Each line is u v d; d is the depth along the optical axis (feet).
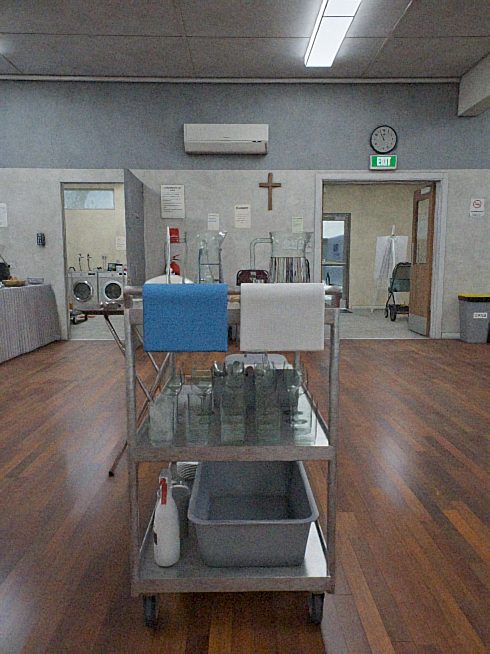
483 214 22.746
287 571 4.848
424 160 22.433
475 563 5.896
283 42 18.371
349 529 6.609
